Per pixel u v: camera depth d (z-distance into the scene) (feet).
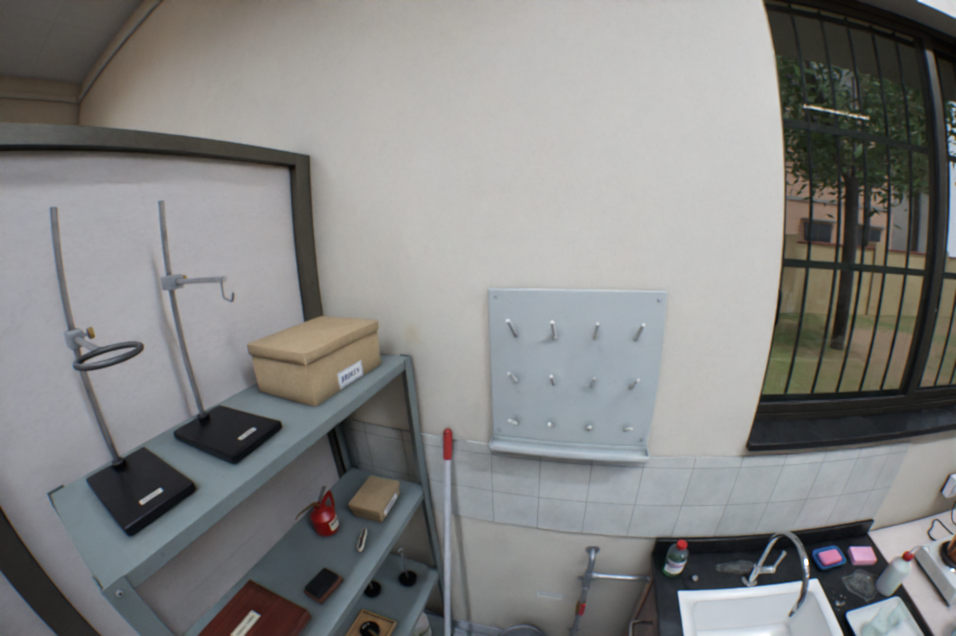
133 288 1.600
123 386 1.510
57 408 1.062
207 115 3.389
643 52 2.093
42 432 0.947
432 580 3.624
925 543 1.589
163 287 1.543
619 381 2.701
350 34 2.661
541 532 3.339
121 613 0.597
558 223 2.598
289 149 3.123
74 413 1.164
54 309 1.086
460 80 2.526
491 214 2.726
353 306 3.300
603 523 3.078
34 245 0.947
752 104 1.945
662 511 2.870
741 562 2.542
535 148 2.510
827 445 2.201
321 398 2.234
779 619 2.045
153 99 3.717
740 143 2.054
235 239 2.419
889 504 2.079
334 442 3.580
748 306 2.306
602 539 3.156
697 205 2.268
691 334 2.490
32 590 0.561
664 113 2.175
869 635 1.158
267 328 2.799
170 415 1.835
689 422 2.640
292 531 2.673
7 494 0.653
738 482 2.588
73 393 1.174
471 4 2.328
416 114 2.693
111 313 1.451
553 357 2.813
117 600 0.605
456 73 2.519
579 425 2.886
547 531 3.314
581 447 2.919
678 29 1.960
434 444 3.389
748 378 2.414
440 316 3.055
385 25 2.557
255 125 3.189
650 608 2.677
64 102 4.440
